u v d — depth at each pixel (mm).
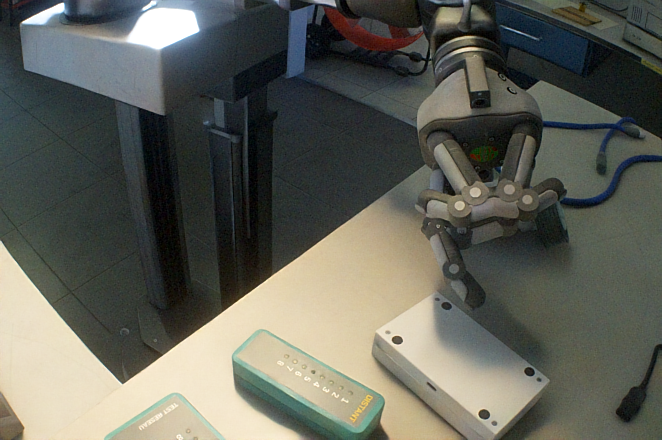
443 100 386
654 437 347
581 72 1376
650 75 1663
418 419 369
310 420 352
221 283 1189
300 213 2002
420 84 2933
